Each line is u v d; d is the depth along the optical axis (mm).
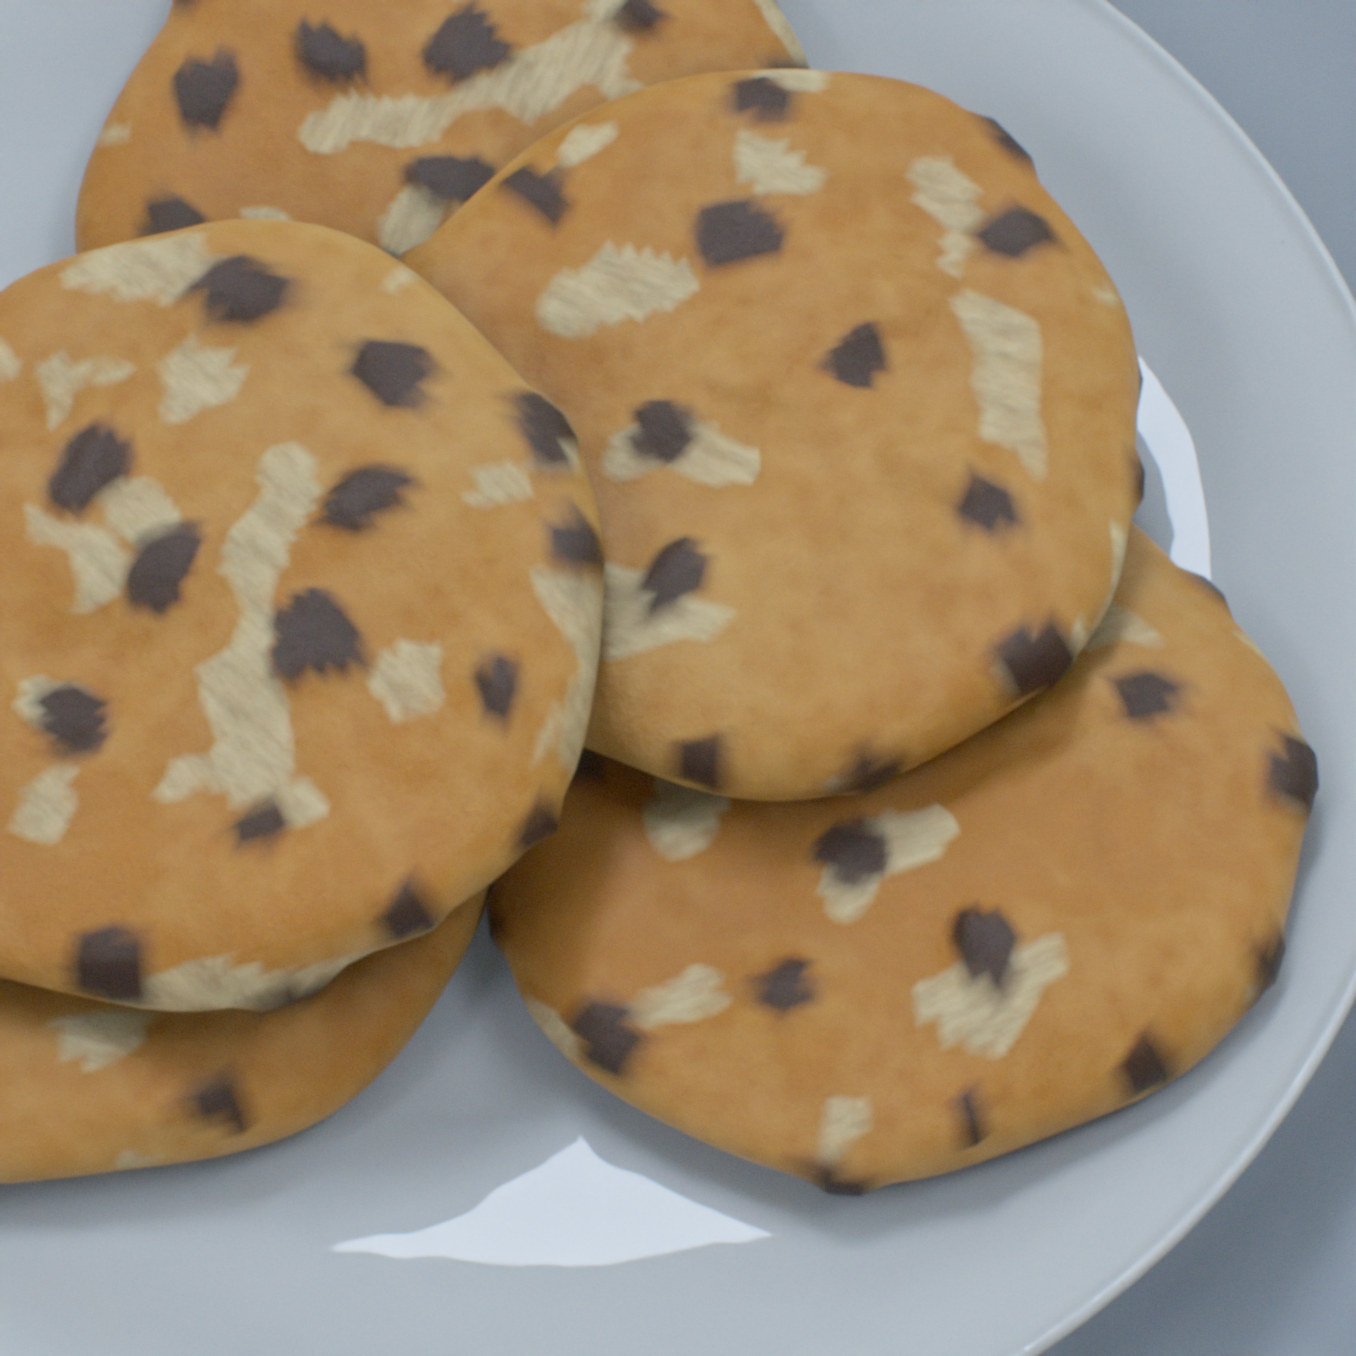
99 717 364
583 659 366
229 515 370
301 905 354
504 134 413
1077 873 371
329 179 410
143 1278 363
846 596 375
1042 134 422
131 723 363
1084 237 397
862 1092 362
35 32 425
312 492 371
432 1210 369
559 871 376
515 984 383
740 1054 366
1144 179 417
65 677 366
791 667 370
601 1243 367
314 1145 373
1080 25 422
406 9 418
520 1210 370
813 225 394
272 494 371
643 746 371
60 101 425
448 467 370
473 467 370
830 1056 364
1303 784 374
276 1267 365
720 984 369
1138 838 372
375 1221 369
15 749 362
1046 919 367
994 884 370
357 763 361
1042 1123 362
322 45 415
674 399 384
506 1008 382
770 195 396
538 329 390
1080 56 422
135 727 363
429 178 409
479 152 411
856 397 385
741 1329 360
